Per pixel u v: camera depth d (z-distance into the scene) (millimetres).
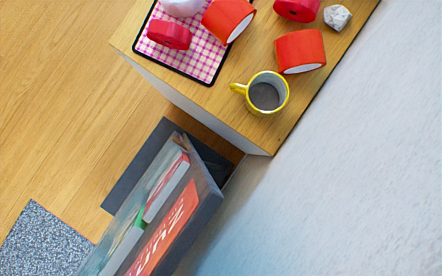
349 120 440
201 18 849
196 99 845
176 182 540
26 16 1817
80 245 1763
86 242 1764
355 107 453
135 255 450
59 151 1788
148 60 849
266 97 838
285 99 749
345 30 852
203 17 773
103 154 1788
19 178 1782
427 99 271
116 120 1795
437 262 153
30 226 1767
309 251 297
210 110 844
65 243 1763
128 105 1798
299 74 848
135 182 1683
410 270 167
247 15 759
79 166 1785
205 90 846
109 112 1796
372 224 230
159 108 1798
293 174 534
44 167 1784
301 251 313
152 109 1797
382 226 218
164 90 1195
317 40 761
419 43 374
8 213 1774
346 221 269
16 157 1786
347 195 298
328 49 850
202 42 847
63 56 1809
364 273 203
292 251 333
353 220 259
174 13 826
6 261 1759
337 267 237
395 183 237
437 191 187
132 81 1803
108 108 1797
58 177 1782
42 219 1768
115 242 656
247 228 594
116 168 1784
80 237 1765
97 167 1785
